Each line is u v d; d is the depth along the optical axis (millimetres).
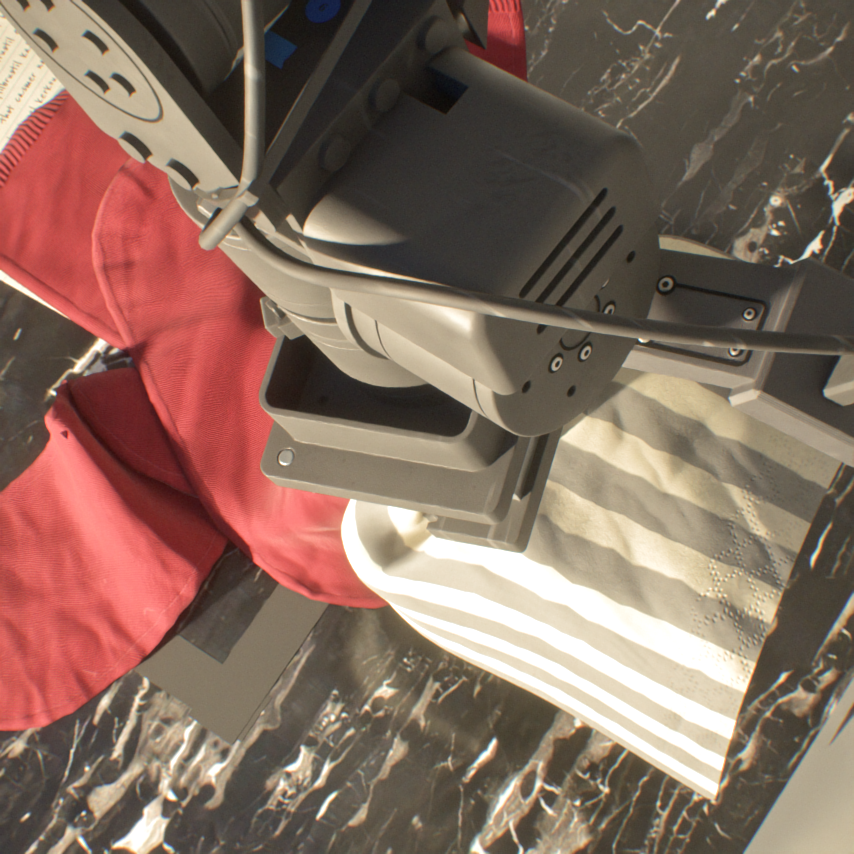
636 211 534
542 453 652
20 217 892
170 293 889
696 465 718
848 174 909
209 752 852
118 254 892
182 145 524
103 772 849
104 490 853
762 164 910
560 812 848
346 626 864
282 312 617
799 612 867
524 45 917
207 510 864
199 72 506
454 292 507
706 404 723
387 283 514
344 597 864
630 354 587
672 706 727
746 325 573
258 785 849
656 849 845
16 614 861
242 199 510
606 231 529
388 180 529
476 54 917
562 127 522
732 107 915
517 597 726
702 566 710
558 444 719
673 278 587
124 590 859
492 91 532
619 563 710
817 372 568
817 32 924
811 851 630
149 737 853
